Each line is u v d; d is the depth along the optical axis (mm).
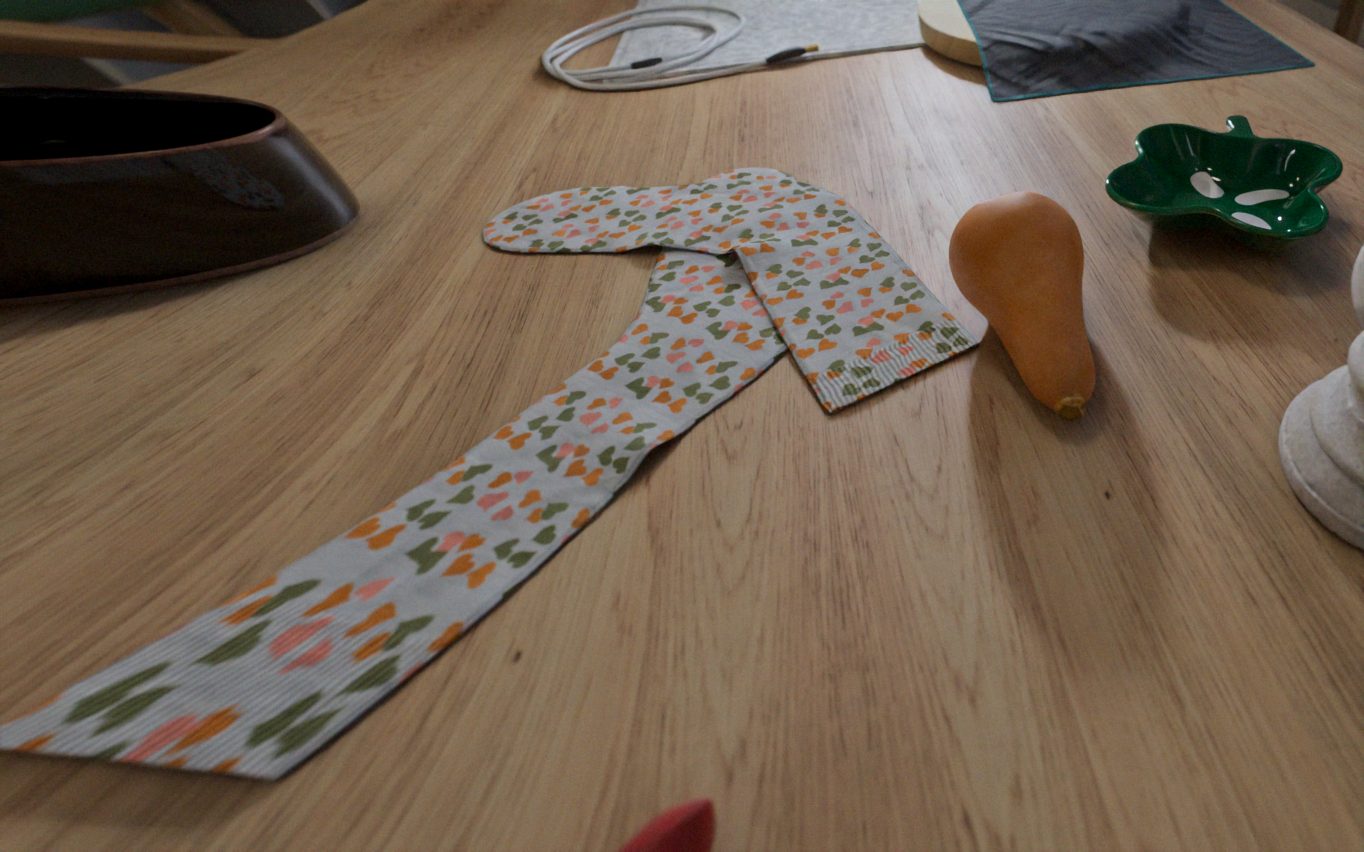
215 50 1016
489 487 320
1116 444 339
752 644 267
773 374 379
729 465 333
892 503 315
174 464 348
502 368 384
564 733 245
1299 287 430
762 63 709
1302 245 464
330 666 269
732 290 431
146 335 415
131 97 488
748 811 226
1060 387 337
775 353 388
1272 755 236
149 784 258
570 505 312
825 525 307
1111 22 720
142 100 489
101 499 338
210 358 399
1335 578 285
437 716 254
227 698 268
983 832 220
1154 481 323
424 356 392
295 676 269
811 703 250
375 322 416
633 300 429
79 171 419
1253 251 460
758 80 689
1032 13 747
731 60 719
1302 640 266
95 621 299
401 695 261
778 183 526
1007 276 361
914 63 719
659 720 246
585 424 347
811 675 258
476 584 285
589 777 236
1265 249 443
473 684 260
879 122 614
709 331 402
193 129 497
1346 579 285
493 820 232
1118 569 290
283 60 728
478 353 393
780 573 290
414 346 399
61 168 417
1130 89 663
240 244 449
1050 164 553
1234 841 218
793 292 425
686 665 261
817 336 397
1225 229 451
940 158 563
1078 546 298
